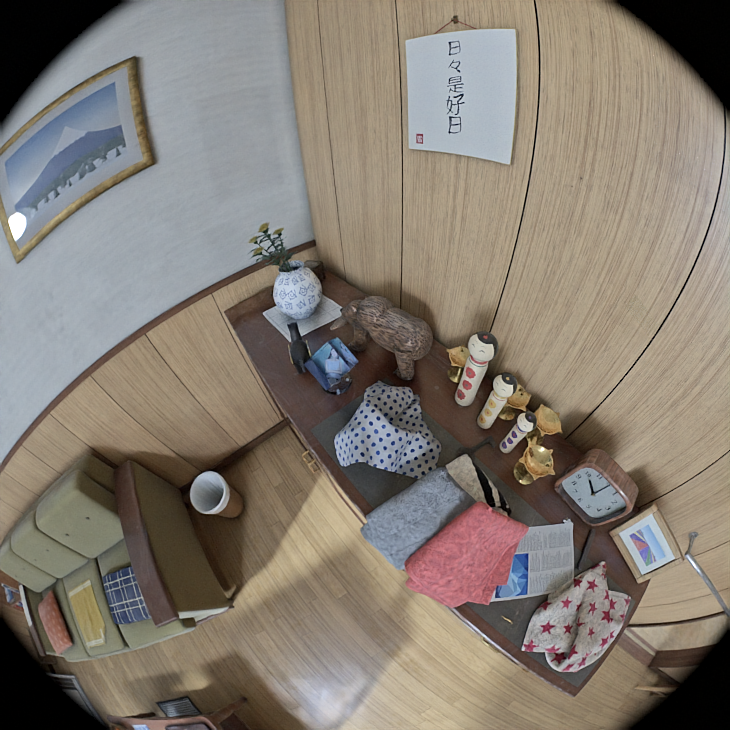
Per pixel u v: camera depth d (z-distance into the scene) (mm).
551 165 281
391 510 427
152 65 208
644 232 214
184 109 409
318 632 881
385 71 348
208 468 1419
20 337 347
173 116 403
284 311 803
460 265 574
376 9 201
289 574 1092
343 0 195
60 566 435
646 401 323
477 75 241
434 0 132
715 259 116
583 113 174
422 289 727
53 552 411
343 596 1019
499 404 495
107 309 620
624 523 324
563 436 551
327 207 858
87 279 510
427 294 722
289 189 850
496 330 590
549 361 502
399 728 442
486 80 239
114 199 446
